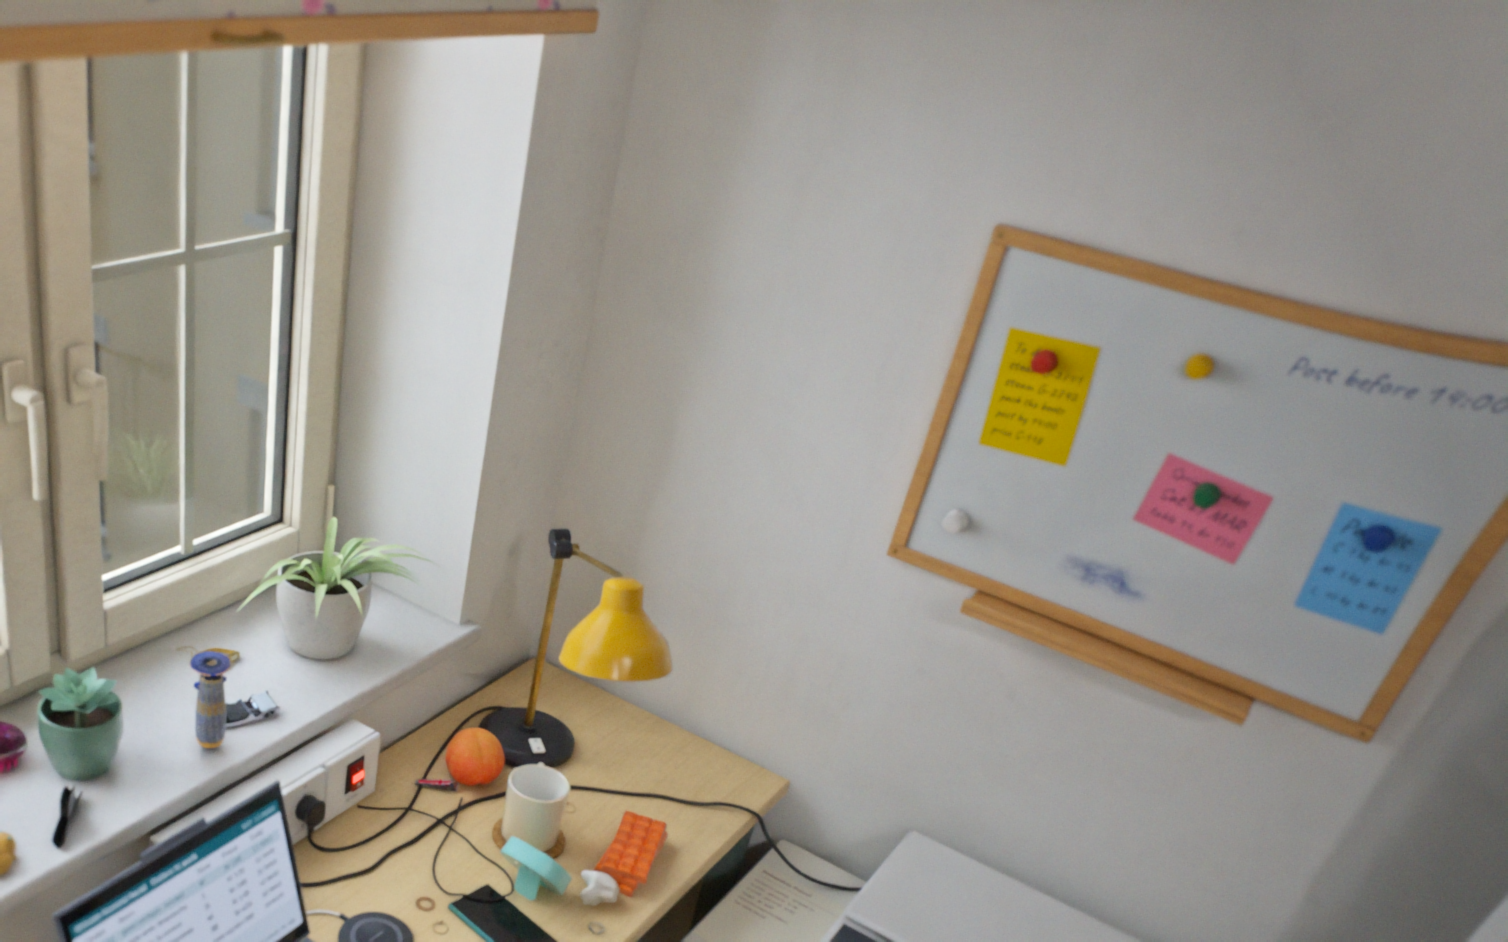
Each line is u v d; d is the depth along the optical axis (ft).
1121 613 5.088
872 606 5.813
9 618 5.216
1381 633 4.517
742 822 6.019
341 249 5.833
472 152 5.396
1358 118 4.092
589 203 5.753
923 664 5.759
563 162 5.461
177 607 5.981
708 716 6.607
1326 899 5.003
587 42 5.234
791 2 5.071
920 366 5.287
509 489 6.270
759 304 5.630
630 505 6.436
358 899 5.330
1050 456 5.044
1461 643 4.420
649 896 5.520
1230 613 4.823
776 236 5.471
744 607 6.235
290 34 3.784
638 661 5.031
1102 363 4.799
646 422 6.204
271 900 4.833
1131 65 4.413
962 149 4.876
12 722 5.407
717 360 5.853
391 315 5.995
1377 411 4.291
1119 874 5.526
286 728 5.554
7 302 4.587
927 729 5.862
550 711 6.655
